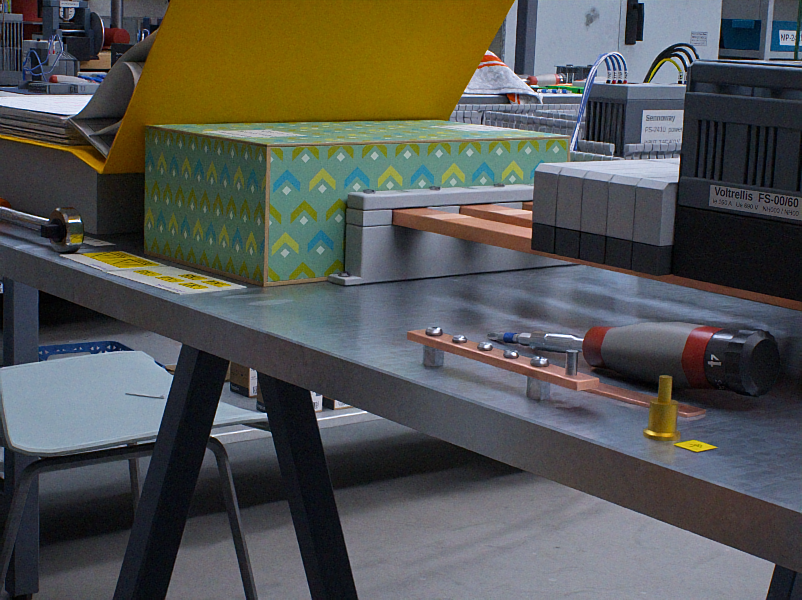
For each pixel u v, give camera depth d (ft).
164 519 5.236
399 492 11.550
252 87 3.838
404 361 2.740
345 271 3.506
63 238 3.726
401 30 3.970
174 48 3.600
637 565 10.207
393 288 3.457
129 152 3.781
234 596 9.391
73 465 7.166
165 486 5.218
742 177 2.613
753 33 23.660
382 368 2.680
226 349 3.064
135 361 8.552
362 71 4.011
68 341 16.156
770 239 2.575
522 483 11.896
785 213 2.546
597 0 19.957
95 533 10.398
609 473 2.255
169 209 3.685
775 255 2.570
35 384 8.117
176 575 9.696
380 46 3.974
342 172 3.493
